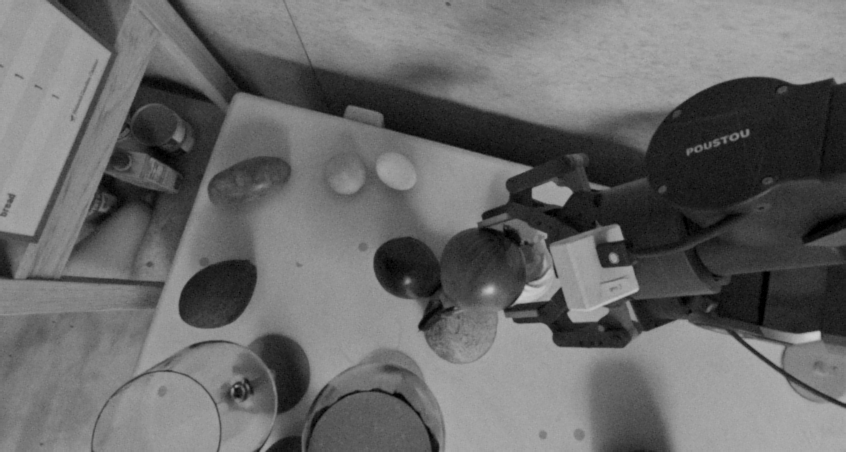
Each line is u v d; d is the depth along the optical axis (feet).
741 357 1.684
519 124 2.150
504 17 1.426
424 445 1.075
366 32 1.720
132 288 1.986
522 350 1.675
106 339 4.340
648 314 1.691
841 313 1.103
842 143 0.451
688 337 1.693
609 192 0.865
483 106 2.066
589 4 1.277
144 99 2.829
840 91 0.467
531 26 1.434
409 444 1.076
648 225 0.749
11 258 1.412
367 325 1.682
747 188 0.506
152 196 2.669
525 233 1.752
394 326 1.683
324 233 1.739
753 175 0.505
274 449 1.413
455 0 1.409
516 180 1.048
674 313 1.505
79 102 1.420
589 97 1.752
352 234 1.740
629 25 1.316
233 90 2.400
